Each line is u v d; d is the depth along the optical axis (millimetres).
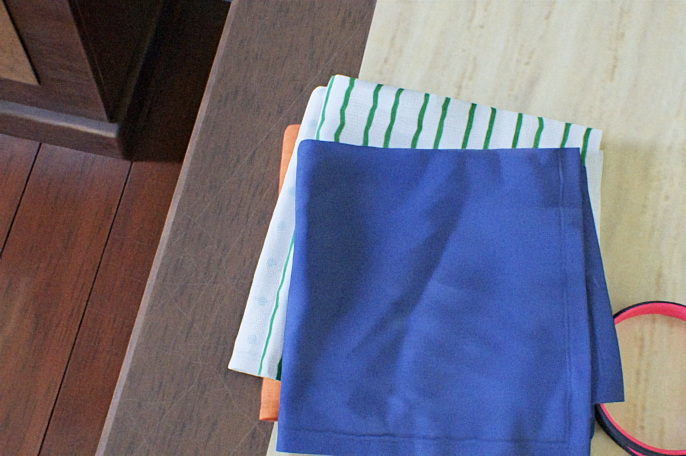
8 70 1244
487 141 591
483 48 629
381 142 589
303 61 625
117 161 1386
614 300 576
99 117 1315
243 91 616
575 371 543
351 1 641
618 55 631
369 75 620
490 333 549
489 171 581
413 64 624
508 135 592
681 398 558
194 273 576
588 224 576
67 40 1156
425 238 567
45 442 1254
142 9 1360
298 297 544
